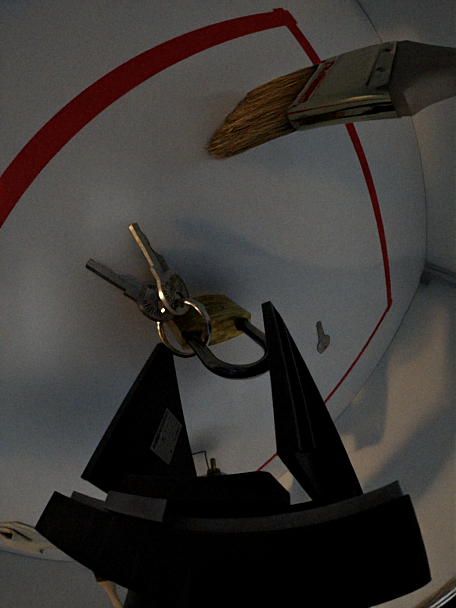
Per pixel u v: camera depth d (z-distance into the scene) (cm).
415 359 40.2
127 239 10.5
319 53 11.0
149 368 9.6
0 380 8.4
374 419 39.3
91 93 6.7
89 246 9.6
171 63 7.7
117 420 6.6
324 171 15.6
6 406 8.9
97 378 12.0
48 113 6.1
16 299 8.2
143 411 7.9
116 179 9.2
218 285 14.2
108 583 10.5
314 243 17.5
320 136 14.2
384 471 29.8
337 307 23.2
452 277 39.6
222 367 8.4
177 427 9.3
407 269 36.2
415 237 34.5
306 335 21.6
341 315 24.4
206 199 11.8
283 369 5.7
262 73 10.1
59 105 6.2
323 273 19.6
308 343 22.4
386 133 19.1
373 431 37.7
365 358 37.3
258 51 9.2
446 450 22.6
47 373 10.1
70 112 6.6
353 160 17.0
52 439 11.3
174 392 10.5
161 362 10.6
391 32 10.7
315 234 17.3
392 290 33.5
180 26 6.6
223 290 14.5
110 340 11.7
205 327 10.9
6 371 8.6
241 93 10.2
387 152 20.2
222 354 16.5
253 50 9.1
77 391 11.5
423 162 28.1
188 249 12.4
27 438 10.1
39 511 11.9
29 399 9.8
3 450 8.9
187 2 5.7
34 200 7.4
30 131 6.0
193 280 13.2
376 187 20.5
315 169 15.0
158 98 8.4
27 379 9.5
